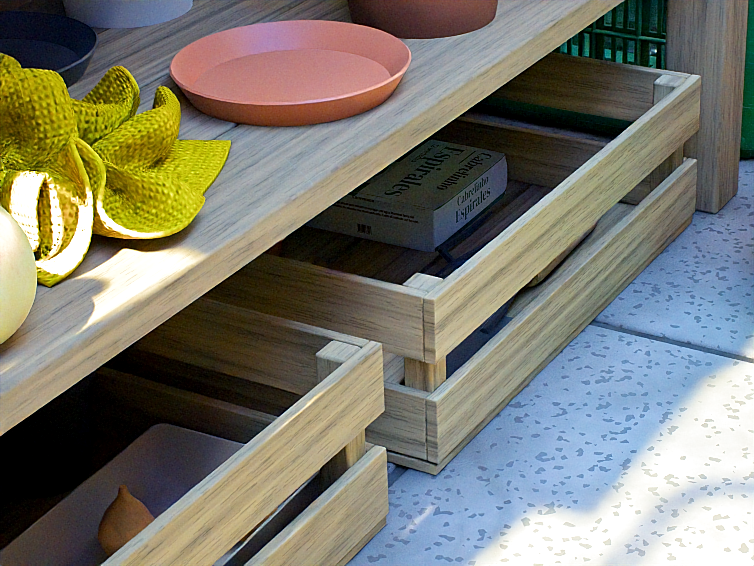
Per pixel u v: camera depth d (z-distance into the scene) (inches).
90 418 44.93
